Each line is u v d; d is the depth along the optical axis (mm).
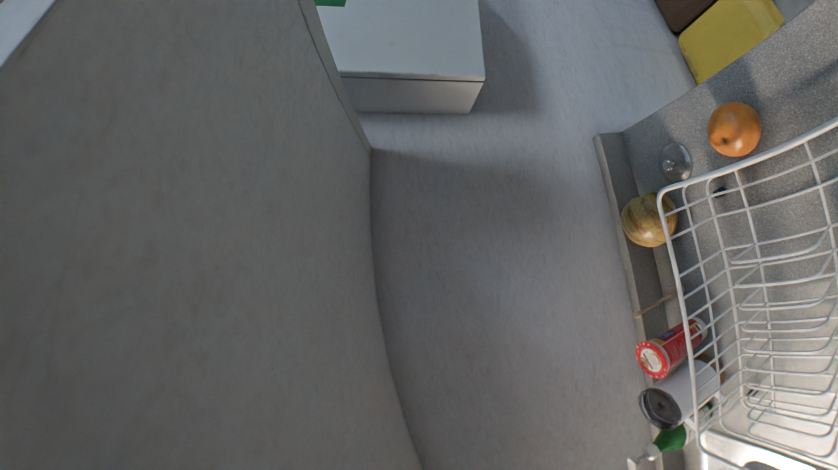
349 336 128
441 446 160
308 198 123
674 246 385
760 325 207
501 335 299
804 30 236
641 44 768
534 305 339
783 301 183
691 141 388
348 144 233
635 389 281
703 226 343
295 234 97
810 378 101
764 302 206
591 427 224
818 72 219
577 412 242
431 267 325
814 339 121
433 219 362
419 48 354
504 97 515
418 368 235
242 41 67
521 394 248
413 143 411
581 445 198
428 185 386
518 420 218
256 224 66
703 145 367
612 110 595
